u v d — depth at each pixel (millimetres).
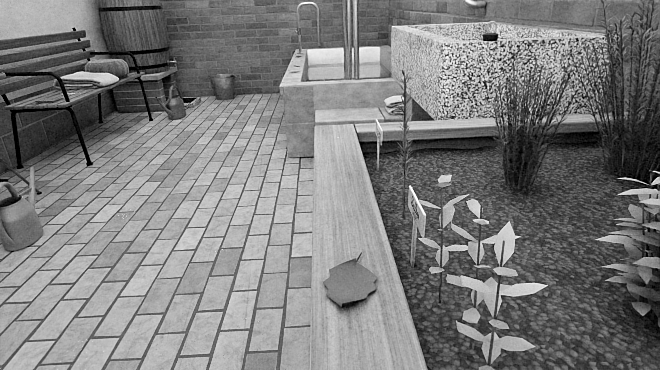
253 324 1410
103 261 1793
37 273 1729
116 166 2880
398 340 359
